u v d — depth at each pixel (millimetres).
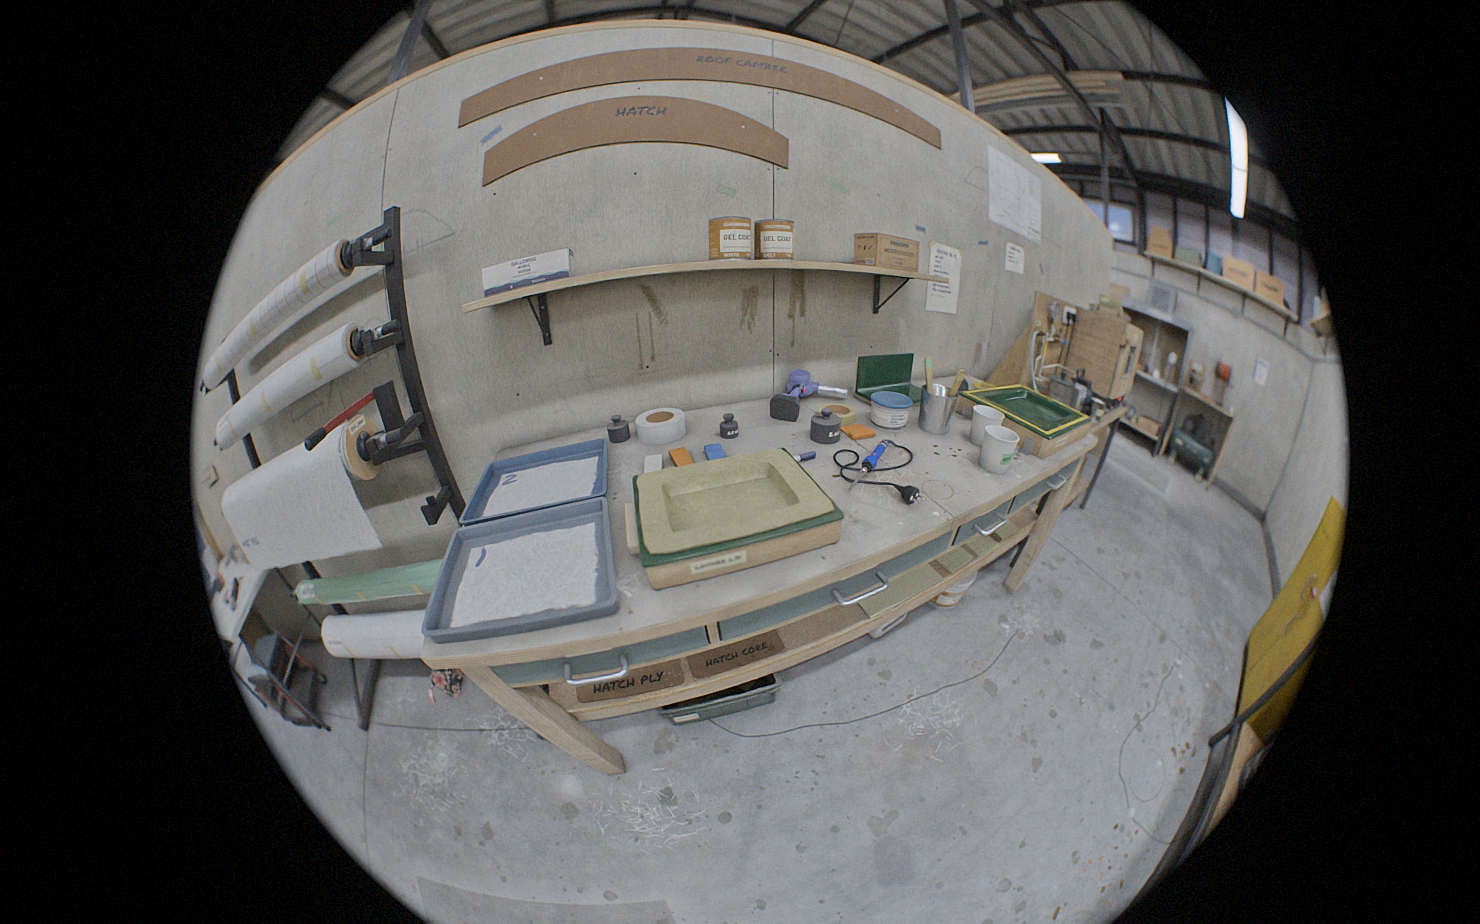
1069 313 1251
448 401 762
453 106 338
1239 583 801
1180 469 2274
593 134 600
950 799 652
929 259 1198
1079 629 1111
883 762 821
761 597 502
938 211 1106
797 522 546
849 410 1051
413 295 576
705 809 693
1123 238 2448
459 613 390
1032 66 1152
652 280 889
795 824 654
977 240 1240
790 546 549
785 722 984
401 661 841
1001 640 1175
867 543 588
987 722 872
